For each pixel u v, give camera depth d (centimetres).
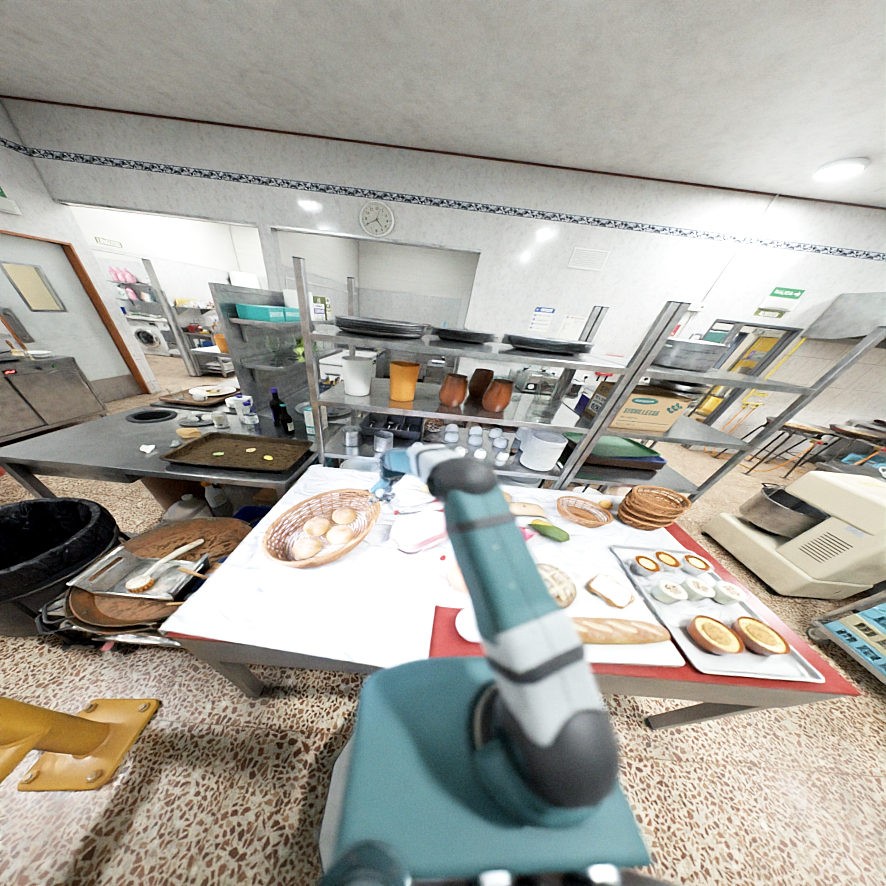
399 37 137.4
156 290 398.3
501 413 121.8
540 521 104.4
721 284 278.2
